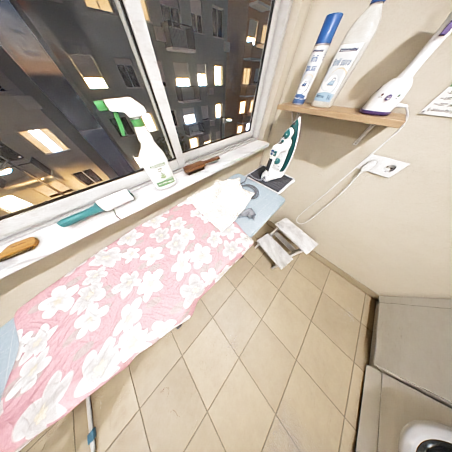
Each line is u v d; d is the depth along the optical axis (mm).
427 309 713
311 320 932
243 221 472
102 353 243
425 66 398
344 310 973
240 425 647
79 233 347
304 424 651
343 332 889
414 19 373
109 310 289
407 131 487
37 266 376
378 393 663
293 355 812
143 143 347
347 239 910
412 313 752
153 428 639
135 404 684
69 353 244
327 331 891
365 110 443
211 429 639
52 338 257
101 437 621
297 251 978
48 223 361
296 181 945
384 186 618
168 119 418
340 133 626
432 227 579
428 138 463
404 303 817
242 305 987
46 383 220
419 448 475
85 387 215
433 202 537
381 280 898
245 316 942
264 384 735
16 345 250
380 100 409
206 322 916
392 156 548
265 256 1260
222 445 613
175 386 726
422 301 755
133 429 636
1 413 199
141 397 700
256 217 487
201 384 732
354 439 625
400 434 518
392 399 614
